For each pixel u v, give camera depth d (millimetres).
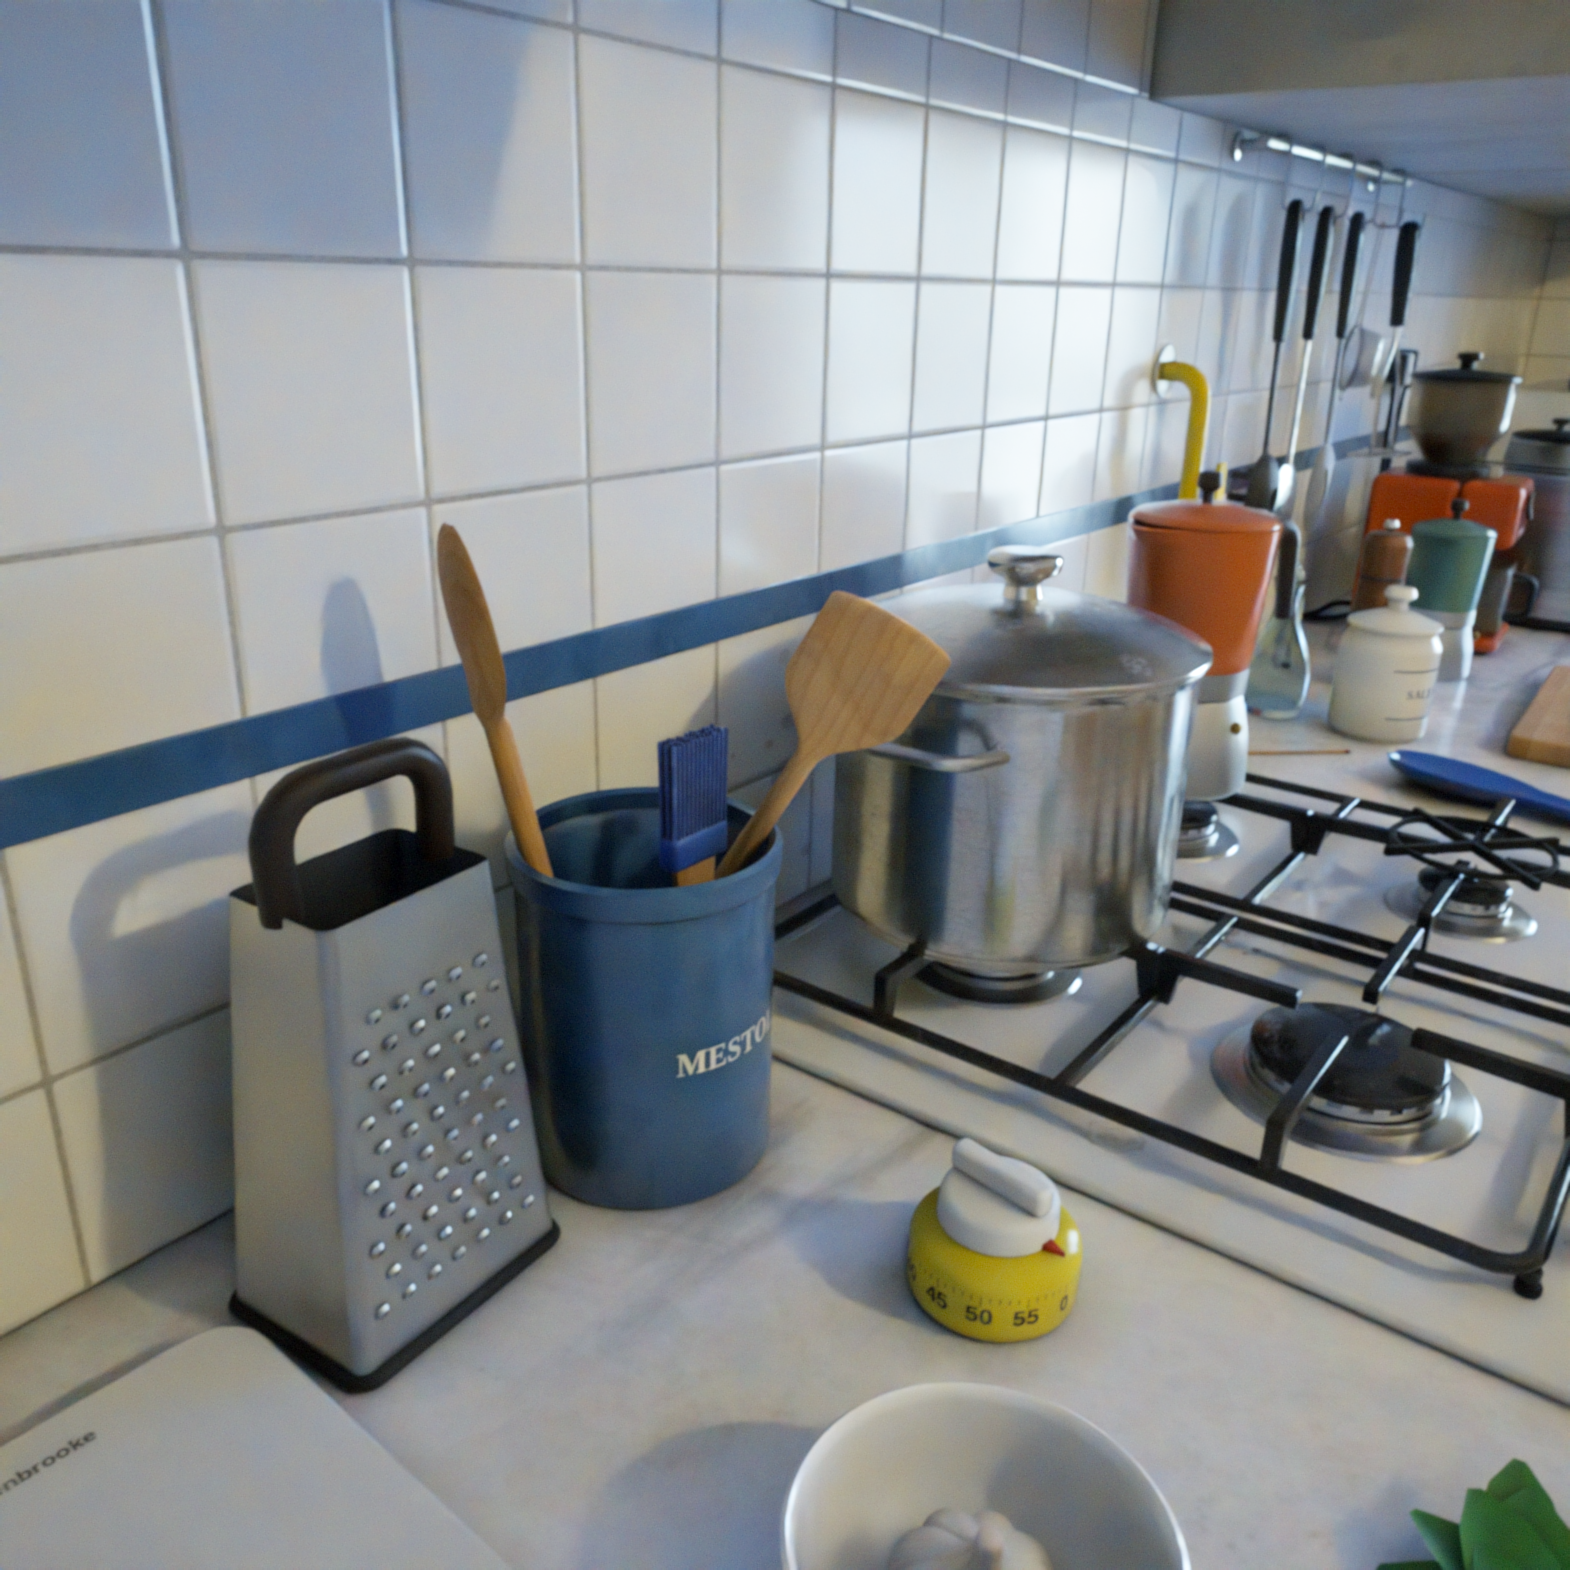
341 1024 465
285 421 529
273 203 504
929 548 939
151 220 470
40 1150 518
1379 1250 579
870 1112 680
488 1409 496
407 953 485
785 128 723
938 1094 683
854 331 816
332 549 559
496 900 684
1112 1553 418
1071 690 646
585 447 660
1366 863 974
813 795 900
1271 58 997
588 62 607
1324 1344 537
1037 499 1062
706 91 670
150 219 470
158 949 538
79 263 454
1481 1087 700
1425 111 1089
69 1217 534
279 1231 508
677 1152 594
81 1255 542
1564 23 885
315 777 463
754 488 774
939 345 895
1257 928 830
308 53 501
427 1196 513
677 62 650
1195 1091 691
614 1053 573
